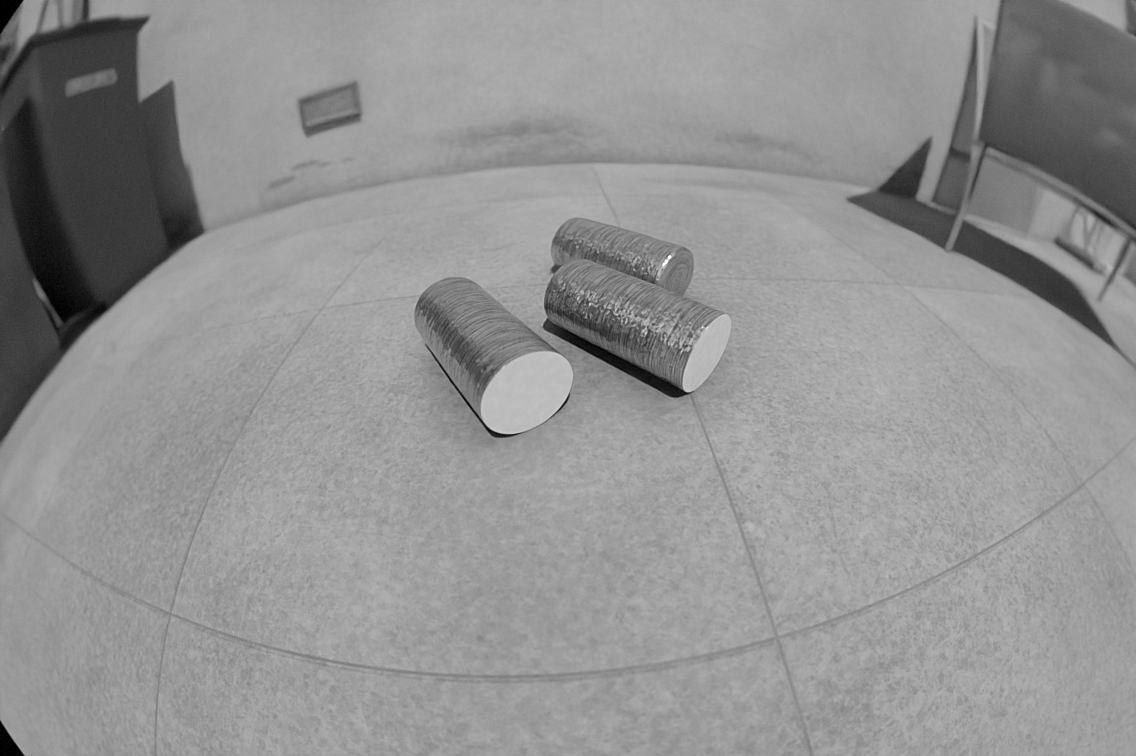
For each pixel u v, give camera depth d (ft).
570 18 2.370
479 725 0.425
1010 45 1.027
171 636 0.354
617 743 0.420
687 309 0.925
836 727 0.410
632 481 0.820
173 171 2.156
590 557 0.684
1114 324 1.904
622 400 1.004
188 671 0.316
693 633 0.573
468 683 0.481
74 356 1.063
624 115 3.112
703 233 1.945
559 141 3.217
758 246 1.857
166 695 0.241
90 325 1.394
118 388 0.896
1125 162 0.827
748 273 1.600
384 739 0.370
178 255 2.337
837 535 0.710
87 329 1.345
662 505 0.777
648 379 1.068
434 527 0.706
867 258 1.899
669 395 1.023
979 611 0.522
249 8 1.345
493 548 0.685
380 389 0.999
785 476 0.830
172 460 0.706
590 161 3.403
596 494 0.792
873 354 1.200
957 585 0.581
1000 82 1.263
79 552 0.344
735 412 0.980
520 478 0.813
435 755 0.368
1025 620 0.469
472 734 0.410
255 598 0.504
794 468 0.847
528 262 1.611
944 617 0.532
